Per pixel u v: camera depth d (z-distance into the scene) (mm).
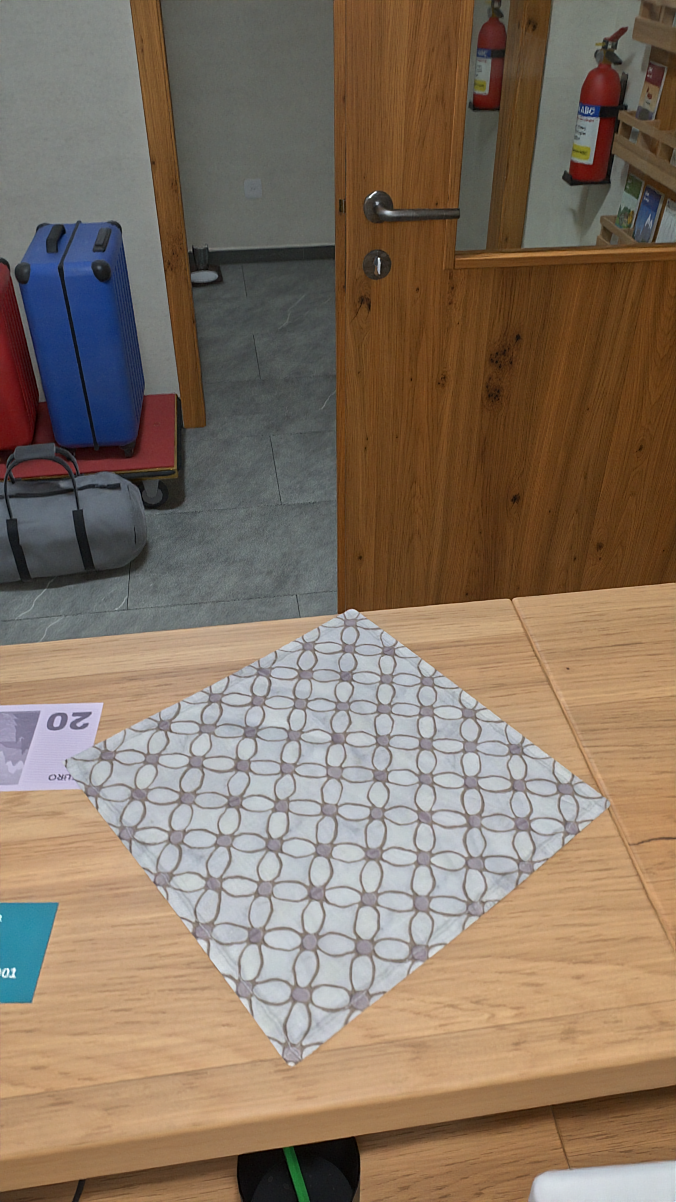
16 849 495
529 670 607
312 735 559
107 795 523
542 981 435
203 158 4139
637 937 453
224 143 4112
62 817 512
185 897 470
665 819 510
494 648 625
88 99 2451
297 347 3647
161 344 2915
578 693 589
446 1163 657
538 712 576
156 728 564
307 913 462
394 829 504
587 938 452
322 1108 391
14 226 2627
